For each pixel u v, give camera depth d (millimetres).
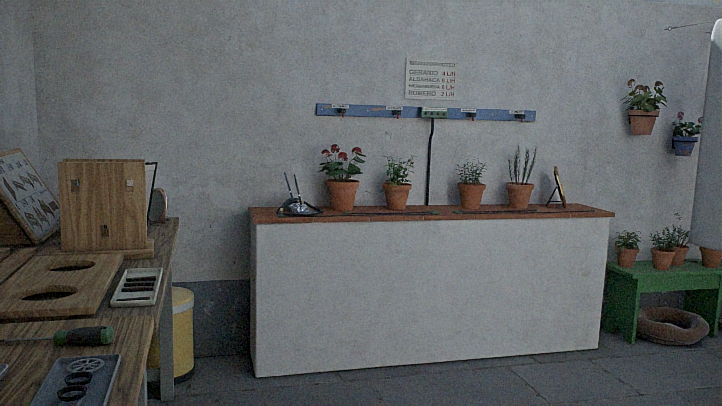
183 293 2865
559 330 3329
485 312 3188
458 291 3125
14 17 2448
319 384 2882
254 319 2905
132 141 2890
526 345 3288
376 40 3120
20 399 904
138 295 1527
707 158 3224
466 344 3189
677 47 3603
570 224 3237
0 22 2284
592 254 3305
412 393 2810
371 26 3101
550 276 3257
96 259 1747
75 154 2834
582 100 3494
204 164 2994
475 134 3353
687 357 3350
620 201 3673
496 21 3278
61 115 2792
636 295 3466
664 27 3558
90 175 1826
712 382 3037
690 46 3625
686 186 3787
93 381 962
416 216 2974
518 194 3293
